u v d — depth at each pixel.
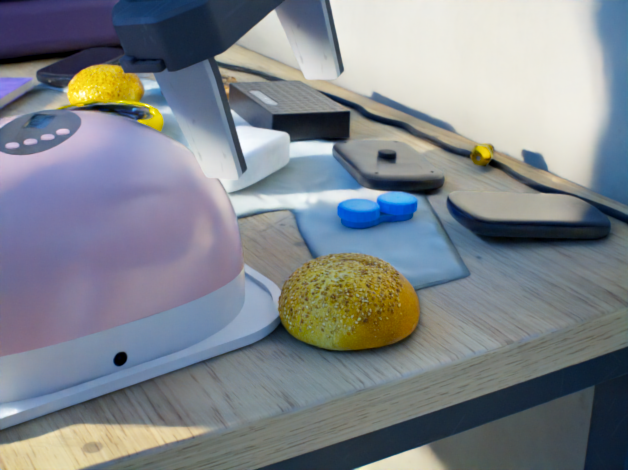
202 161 0.463
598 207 0.720
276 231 0.685
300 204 0.728
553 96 0.791
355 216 0.677
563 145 0.791
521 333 0.551
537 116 0.812
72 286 0.472
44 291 0.466
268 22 1.183
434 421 0.581
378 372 0.511
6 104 0.973
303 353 0.529
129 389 0.494
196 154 0.463
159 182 0.510
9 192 0.473
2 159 0.493
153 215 0.499
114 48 1.115
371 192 0.751
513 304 0.584
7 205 0.468
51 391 0.480
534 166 0.826
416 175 0.747
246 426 0.469
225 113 0.440
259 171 0.745
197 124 0.450
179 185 0.517
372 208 0.682
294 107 0.873
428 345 0.538
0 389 0.469
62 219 0.474
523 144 0.833
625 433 0.681
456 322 0.563
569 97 0.776
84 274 0.475
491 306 0.581
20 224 0.465
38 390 0.477
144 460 0.446
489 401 0.600
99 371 0.492
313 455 0.543
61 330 0.473
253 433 0.472
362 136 0.892
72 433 0.458
